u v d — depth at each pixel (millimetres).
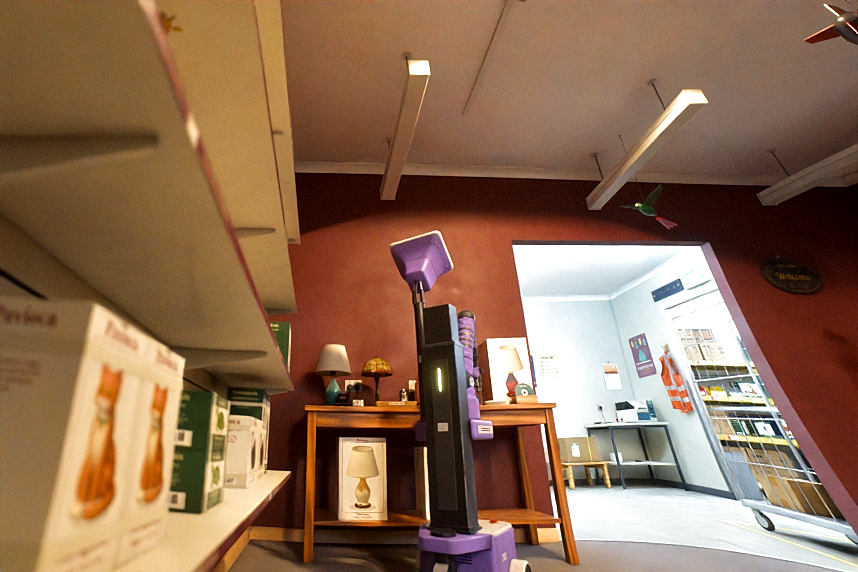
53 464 281
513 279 3223
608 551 2205
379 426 2318
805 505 2948
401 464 2652
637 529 2751
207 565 405
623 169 2943
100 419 335
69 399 302
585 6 2240
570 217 3460
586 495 4376
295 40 2587
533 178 3645
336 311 3145
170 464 476
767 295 3097
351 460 2290
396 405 2366
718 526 3028
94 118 343
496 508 2451
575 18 2314
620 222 3427
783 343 2926
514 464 2620
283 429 2771
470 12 2347
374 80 2850
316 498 2569
